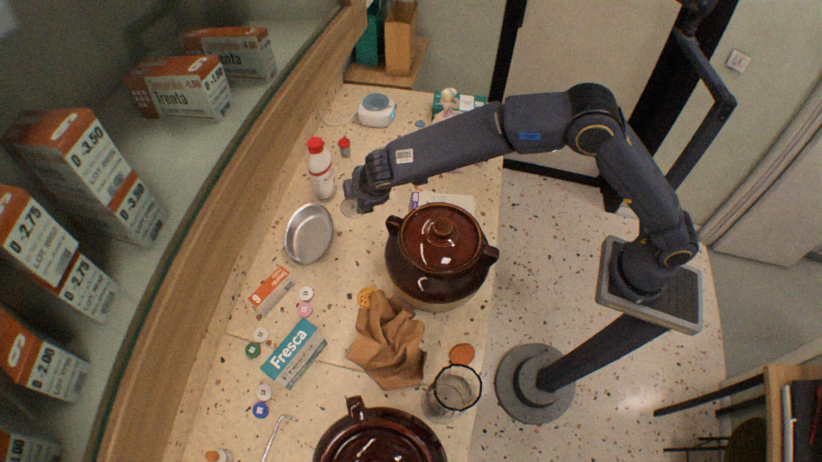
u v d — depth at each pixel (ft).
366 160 1.776
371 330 2.210
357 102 3.618
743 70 3.312
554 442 4.344
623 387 4.703
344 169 3.112
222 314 2.274
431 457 1.449
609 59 4.544
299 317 2.400
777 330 4.923
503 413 4.612
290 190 2.990
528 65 5.043
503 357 5.056
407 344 2.093
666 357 4.901
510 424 4.523
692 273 2.150
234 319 2.376
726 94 1.575
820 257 5.602
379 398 2.120
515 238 6.152
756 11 2.623
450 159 1.517
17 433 0.357
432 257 2.041
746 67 3.282
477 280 2.140
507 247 6.056
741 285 5.534
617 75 4.713
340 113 3.523
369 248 2.695
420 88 5.233
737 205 4.992
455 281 2.090
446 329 2.366
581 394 4.698
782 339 4.802
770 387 2.312
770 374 2.384
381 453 1.467
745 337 4.936
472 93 5.109
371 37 3.692
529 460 4.229
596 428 4.402
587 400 4.642
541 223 6.323
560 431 4.424
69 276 0.518
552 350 4.935
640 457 4.081
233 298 2.399
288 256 2.532
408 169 1.643
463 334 2.346
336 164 3.145
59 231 0.475
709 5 1.559
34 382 0.413
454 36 4.399
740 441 2.725
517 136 1.313
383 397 2.124
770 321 5.048
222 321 2.282
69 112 0.482
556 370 3.890
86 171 0.505
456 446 1.956
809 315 4.997
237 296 2.453
